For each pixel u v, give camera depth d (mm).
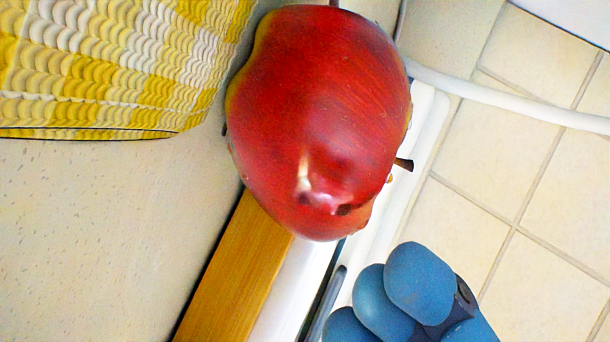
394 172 390
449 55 587
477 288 609
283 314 251
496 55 588
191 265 249
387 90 185
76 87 110
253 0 171
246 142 193
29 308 142
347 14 196
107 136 135
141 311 215
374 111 181
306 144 180
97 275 169
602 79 562
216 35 156
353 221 198
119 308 194
